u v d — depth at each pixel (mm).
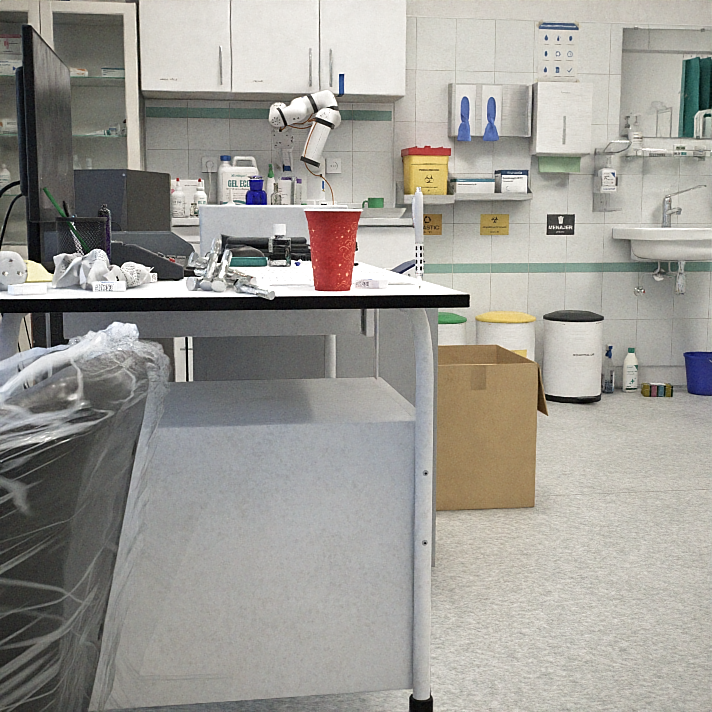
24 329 4615
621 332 5488
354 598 1500
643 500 3381
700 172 5430
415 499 1475
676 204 5435
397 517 1492
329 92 4555
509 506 3289
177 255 2225
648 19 5282
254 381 1818
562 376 5112
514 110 5232
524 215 5319
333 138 5118
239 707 1960
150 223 3104
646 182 5393
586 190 5350
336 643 1505
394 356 2642
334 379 1841
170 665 1472
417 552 1481
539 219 5334
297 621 1491
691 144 5401
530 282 5374
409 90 5141
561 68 5239
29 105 1610
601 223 5387
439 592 2557
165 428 1424
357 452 1470
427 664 1505
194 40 4645
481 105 5118
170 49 4634
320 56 4738
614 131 5329
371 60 4775
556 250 5371
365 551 1492
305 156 4501
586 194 5353
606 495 3440
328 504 1474
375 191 5186
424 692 1509
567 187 5333
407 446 1480
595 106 5295
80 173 2951
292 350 2600
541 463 3880
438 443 3229
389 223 4617
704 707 1963
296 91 4743
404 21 4773
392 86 4806
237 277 1414
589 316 5085
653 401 5169
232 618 1476
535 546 2911
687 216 5453
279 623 1488
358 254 4640
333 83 4763
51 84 1802
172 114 4986
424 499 1467
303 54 4725
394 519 1492
